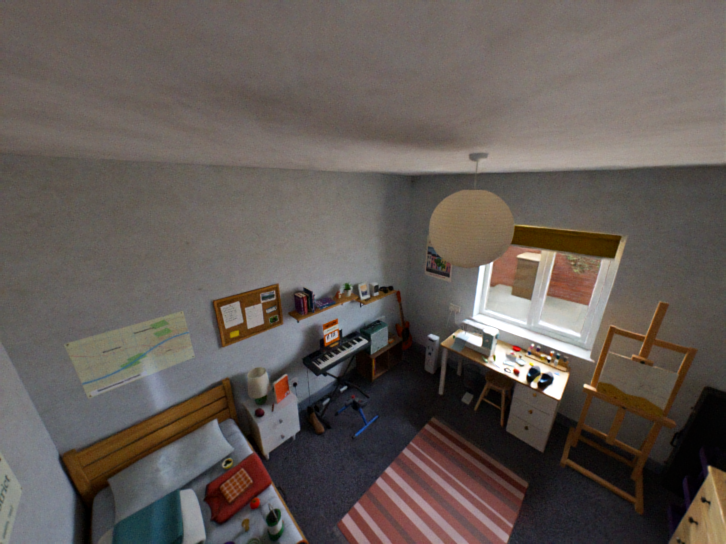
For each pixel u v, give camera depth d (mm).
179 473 1766
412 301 4047
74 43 276
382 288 3600
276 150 1101
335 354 2786
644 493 2232
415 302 4008
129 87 399
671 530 1872
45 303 1464
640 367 2062
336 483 2298
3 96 444
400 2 212
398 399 3204
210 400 2197
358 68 331
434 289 3704
